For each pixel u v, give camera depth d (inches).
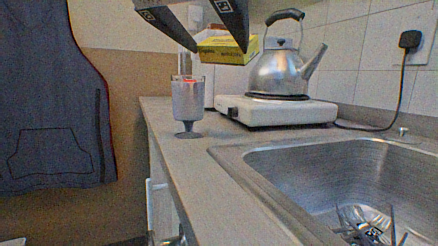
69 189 43.50
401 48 21.33
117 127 44.23
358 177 19.32
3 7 30.65
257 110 18.87
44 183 37.78
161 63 44.60
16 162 35.46
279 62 21.57
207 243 6.56
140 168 48.04
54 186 38.44
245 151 14.36
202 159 12.98
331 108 21.69
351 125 24.12
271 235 6.99
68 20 35.56
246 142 16.05
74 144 38.11
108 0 38.71
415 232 16.15
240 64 14.48
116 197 47.50
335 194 18.89
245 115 19.27
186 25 44.74
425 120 19.92
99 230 47.76
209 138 17.25
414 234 16.09
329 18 28.94
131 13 40.52
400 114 21.74
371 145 18.75
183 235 11.52
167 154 13.56
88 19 38.25
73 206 44.54
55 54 34.19
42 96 34.85
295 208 8.32
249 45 14.34
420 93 20.39
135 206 49.66
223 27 39.76
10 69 32.58
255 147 15.21
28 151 35.85
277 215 7.76
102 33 39.52
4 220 40.47
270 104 19.70
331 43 28.90
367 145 18.86
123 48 41.36
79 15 37.63
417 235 15.96
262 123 19.38
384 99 23.31
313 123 21.59
